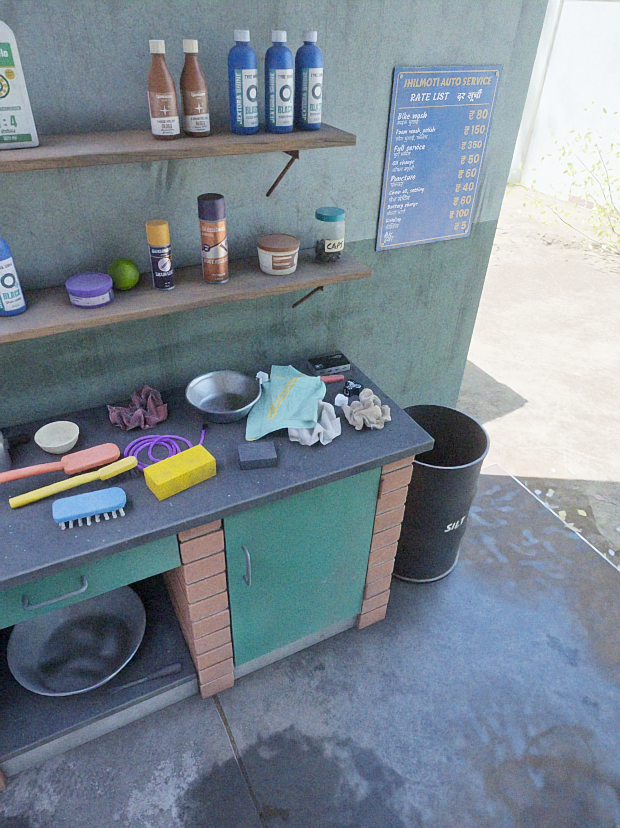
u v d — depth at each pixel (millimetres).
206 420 1558
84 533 1225
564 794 1605
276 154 1444
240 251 1543
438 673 1881
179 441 1483
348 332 1872
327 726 1734
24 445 1450
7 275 1194
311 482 1389
